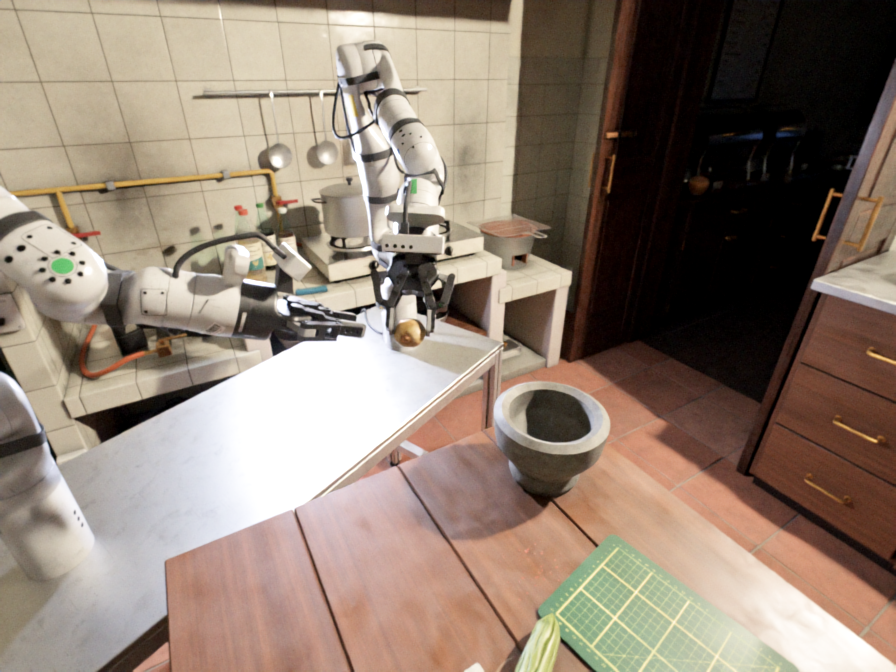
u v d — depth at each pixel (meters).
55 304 0.463
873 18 3.830
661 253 2.552
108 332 1.760
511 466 0.773
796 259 3.494
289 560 0.643
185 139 1.782
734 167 3.351
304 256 2.068
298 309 0.607
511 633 0.558
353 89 0.957
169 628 0.563
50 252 0.458
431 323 0.708
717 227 2.765
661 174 2.308
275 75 1.847
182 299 0.527
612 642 0.543
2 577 0.708
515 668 0.523
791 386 1.528
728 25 3.003
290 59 1.851
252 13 1.730
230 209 1.961
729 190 2.765
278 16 1.774
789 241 3.306
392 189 1.098
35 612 0.661
